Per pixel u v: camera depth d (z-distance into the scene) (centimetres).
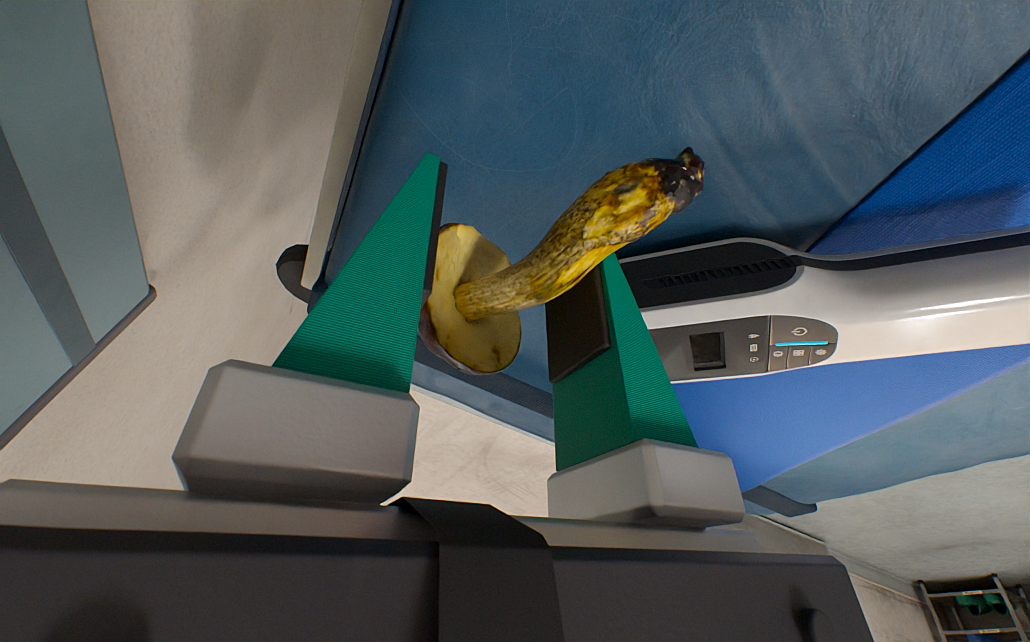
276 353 116.0
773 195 21.2
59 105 21.6
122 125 29.0
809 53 16.7
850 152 19.2
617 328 8.5
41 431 36.0
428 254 7.1
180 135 35.1
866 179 20.0
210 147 40.0
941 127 18.0
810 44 16.5
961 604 271.6
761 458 40.1
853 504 219.7
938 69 16.6
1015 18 15.1
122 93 27.8
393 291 6.3
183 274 46.4
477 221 25.1
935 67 16.5
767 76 17.5
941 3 15.2
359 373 5.4
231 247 55.1
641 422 7.5
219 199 46.3
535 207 23.7
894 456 37.4
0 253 22.2
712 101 18.5
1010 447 34.3
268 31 40.3
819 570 6.7
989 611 269.7
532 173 22.3
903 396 30.6
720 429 37.5
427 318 8.6
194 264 47.7
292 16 43.1
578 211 8.5
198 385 67.6
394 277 6.4
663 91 18.5
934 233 21.2
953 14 15.3
